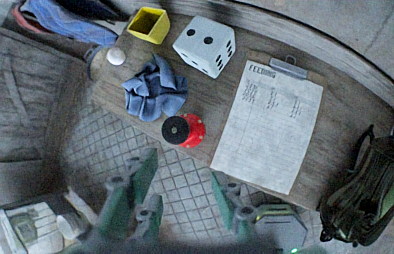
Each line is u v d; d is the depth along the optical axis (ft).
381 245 2.206
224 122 1.311
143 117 1.454
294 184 1.133
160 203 0.499
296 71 1.150
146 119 1.465
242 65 1.300
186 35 1.097
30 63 3.393
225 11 1.179
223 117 1.327
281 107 1.200
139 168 0.354
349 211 0.631
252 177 1.223
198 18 1.084
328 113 1.103
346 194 0.712
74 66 5.083
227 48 1.138
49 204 4.261
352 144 1.019
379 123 0.933
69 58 4.681
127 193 0.280
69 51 4.760
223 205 0.367
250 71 1.277
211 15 1.323
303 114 1.149
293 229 2.716
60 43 4.248
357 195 0.642
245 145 1.254
